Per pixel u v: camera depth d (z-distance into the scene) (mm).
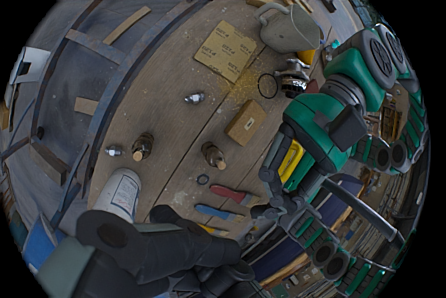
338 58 76
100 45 466
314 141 102
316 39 192
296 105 112
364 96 65
